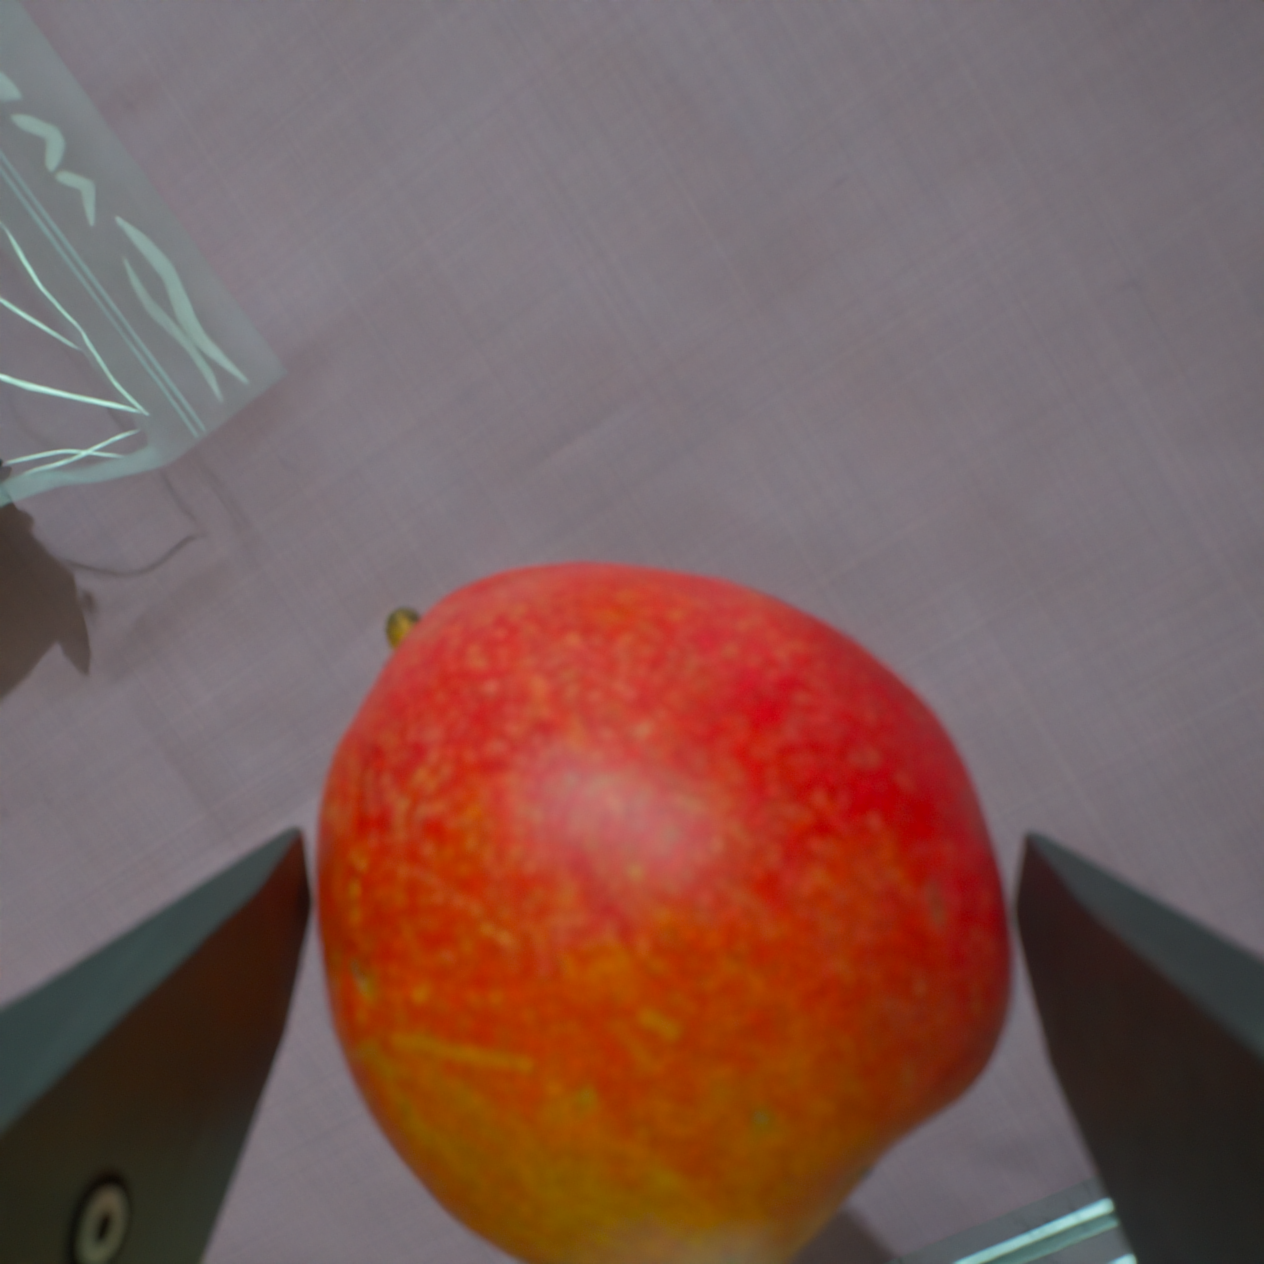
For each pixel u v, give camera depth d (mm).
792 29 239
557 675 110
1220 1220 84
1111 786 265
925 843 103
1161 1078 90
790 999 96
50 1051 88
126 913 314
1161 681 258
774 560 265
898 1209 299
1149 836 266
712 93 245
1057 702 263
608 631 113
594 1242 106
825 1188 103
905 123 240
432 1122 108
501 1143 104
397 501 276
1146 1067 92
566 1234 106
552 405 265
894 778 104
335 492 278
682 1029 97
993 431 251
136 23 260
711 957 96
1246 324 239
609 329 259
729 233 250
